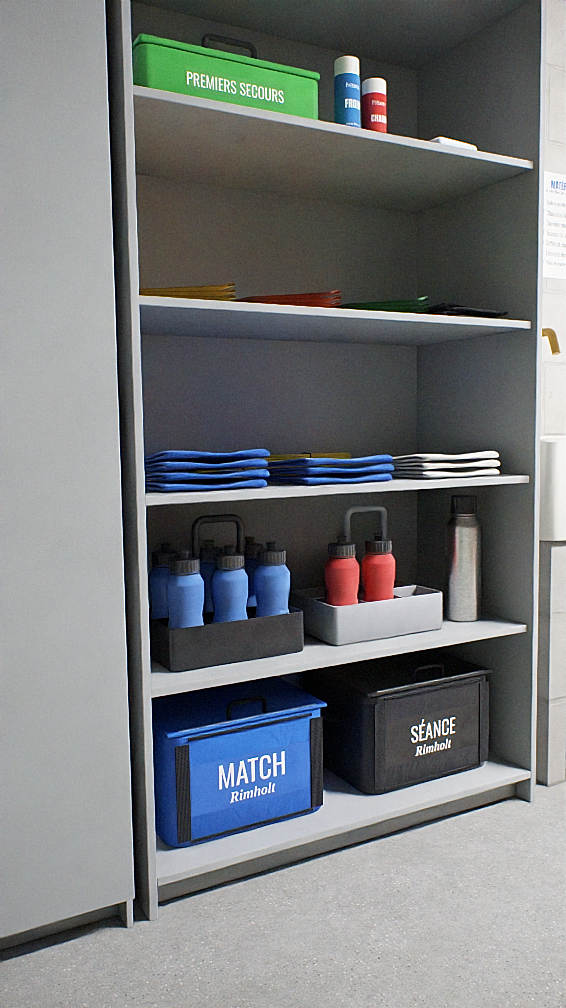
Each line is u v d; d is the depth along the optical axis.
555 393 2.450
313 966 1.338
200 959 1.360
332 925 1.448
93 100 1.293
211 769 1.582
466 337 1.982
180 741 1.550
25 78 1.243
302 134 1.555
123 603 1.378
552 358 2.434
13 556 1.287
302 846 1.665
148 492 1.514
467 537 1.889
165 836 1.580
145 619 1.420
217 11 1.799
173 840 1.570
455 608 1.913
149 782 1.447
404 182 1.871
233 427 1.940
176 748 1.541
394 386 2.152
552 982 1.292
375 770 1.769
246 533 1.977
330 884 1.578
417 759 1.825
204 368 1.894
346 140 1.591
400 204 2.056
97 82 1.294
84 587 1.345
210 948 1.389
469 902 1.511
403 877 1.598
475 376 1.986
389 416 2.152
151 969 1.337
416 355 2.179
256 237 1.932
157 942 1.407
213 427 1.916
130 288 1.365
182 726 1.578
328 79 1.991
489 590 1.986
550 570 1.938
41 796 1.337
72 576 1.334
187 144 1.600
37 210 1.265
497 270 1.901
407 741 1.808
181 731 1.550
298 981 1.303
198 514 1.914
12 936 1.396
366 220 2.073
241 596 1.613
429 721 1.833
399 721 1.793
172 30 1.799
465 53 1.953
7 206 1.244
